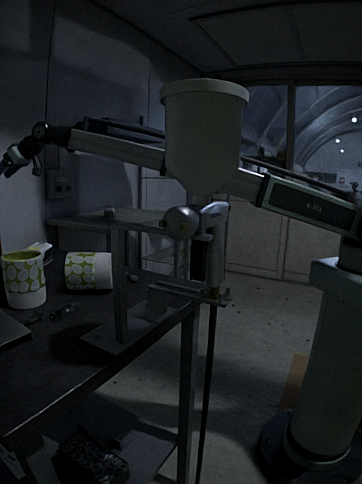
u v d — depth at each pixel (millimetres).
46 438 741
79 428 790
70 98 1608
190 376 703
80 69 1622
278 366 1623
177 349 1813
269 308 2436
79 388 321
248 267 3292
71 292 602
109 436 746
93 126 1427
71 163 1718
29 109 1376
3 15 1074
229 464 960
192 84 274
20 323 420
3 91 1213
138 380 1488
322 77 2485
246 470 926
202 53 2507
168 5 1656
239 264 3351
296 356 1716
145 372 1563
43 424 269
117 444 736
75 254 598
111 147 750
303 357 1700
